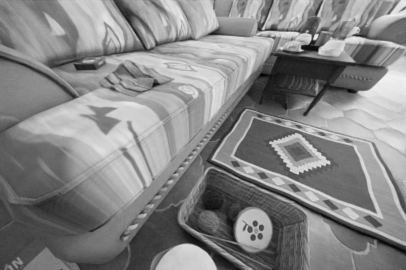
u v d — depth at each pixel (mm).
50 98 266
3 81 212
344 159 774
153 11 685
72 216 188
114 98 296
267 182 650
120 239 351
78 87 355
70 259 266
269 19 1727
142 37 688
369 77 1324
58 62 458
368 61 1248
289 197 599
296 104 1259
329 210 561
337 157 783
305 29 1109
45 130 217
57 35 425
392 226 525
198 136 567
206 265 267
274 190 621
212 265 269
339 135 925
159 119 268
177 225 518
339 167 732
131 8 640
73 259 268
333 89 1546
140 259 445
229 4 2217
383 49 1168
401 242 488
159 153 292
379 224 530
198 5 993
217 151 789
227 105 790
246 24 1207
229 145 830
